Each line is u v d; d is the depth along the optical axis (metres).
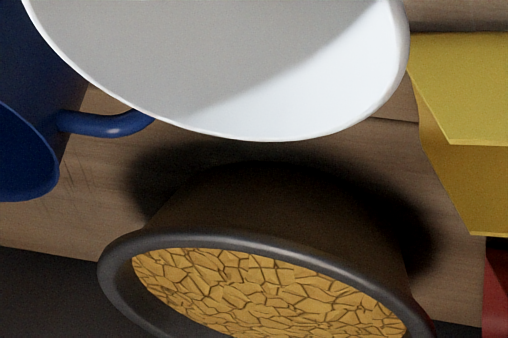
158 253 0.441
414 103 0.378
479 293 0.509
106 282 0.460
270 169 0.433
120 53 0.219
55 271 0.622
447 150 0.370
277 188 0.422
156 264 0.453
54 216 0.556
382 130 0.400
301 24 0.229
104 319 0.599
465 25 0.332
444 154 0.370
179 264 0.443
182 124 0.221
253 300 0.446
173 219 0.421
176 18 0.229
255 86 0.224
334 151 0.423
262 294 0.441
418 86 0.317
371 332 0.461
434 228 0.460
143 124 0.315
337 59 0.216
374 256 0.415
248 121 0.220
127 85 0.218
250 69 0.227
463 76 0.314
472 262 0.480
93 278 0.616
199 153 0.453
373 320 0.445
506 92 0.305
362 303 0.433
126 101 0.218
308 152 0.429
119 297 0.473
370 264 0.408
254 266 0.424
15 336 0.600
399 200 0.445
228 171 0.438
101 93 0.428
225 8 0.234
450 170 0.365
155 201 0.508
